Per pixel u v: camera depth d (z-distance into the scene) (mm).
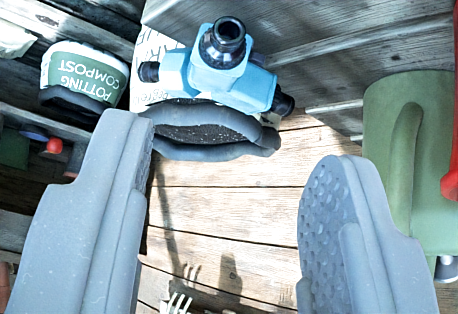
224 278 872
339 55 259
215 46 205
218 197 963
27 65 1380
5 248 771
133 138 64
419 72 251
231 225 906
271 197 837
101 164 57
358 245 60
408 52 236
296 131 836
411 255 59
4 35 959
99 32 1066
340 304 62
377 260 58
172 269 1027
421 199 229
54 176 1464
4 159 1095
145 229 1176
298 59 278
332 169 80
